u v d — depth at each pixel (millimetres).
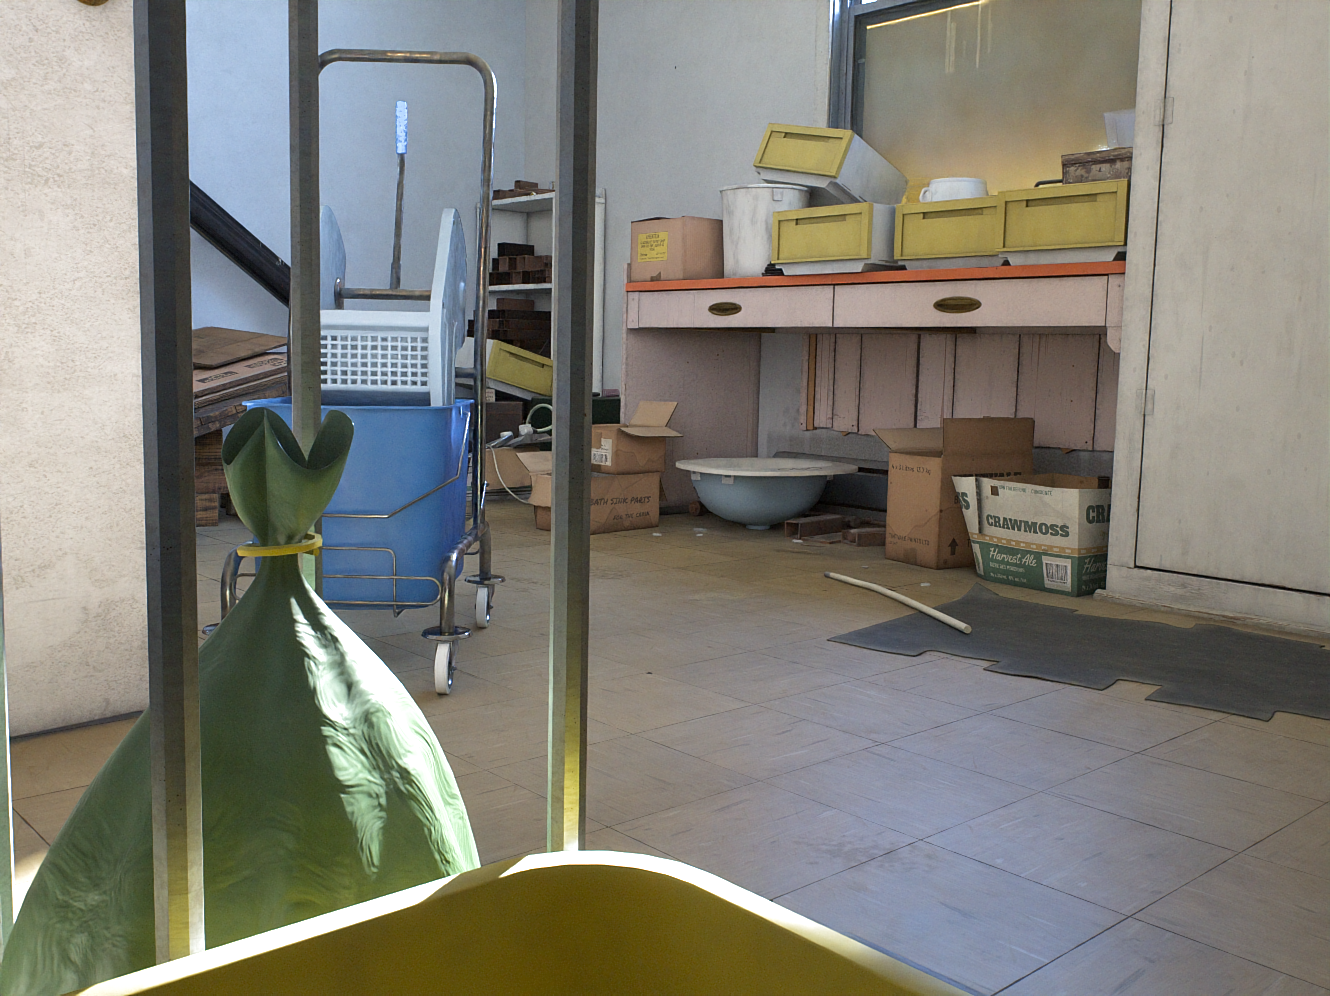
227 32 4250
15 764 1443
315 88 649
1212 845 1281
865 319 3099
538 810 1337
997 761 1538
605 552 3104
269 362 3582
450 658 1806
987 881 1180
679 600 2512
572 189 480
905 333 3714
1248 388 2387
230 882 485
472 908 442
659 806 1357
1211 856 1252
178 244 380
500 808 1340
